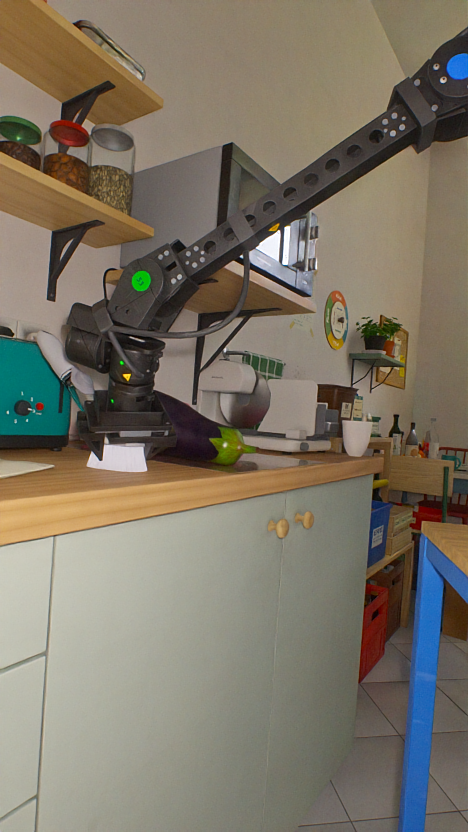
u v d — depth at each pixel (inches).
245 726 32.81
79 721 21.08
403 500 136.83
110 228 42.19
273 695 35.90
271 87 72.81
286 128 77.13
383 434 126.72
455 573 20.25
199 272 22.75
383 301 120.76
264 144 72.10
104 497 20.30
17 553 18.23
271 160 73.97
